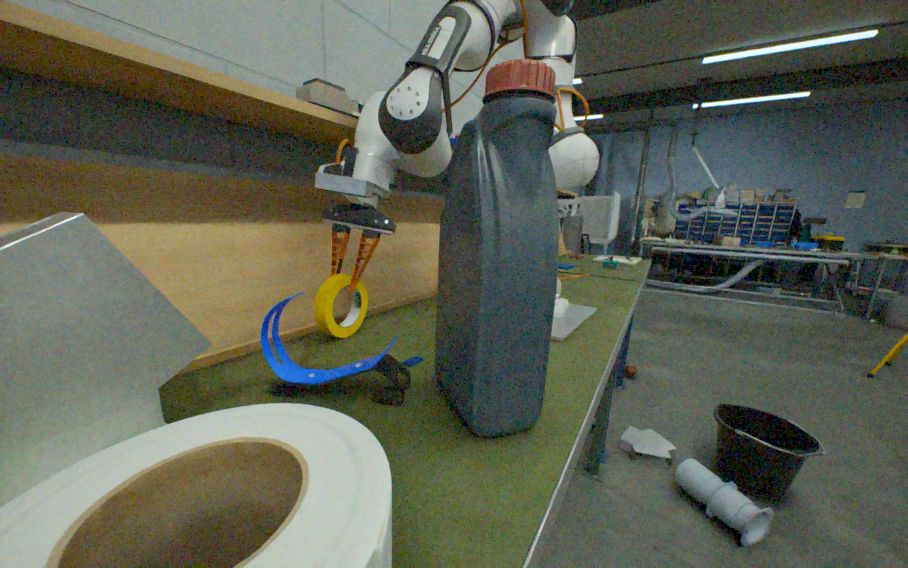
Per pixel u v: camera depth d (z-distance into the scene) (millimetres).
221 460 175
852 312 4608
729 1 3253
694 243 5050
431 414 391
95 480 147
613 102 5885
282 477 178
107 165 489
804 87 4638
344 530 129
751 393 2256
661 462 1569
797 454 1268
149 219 507
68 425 268
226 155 658
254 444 177
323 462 163
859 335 3603
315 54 782
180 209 544
